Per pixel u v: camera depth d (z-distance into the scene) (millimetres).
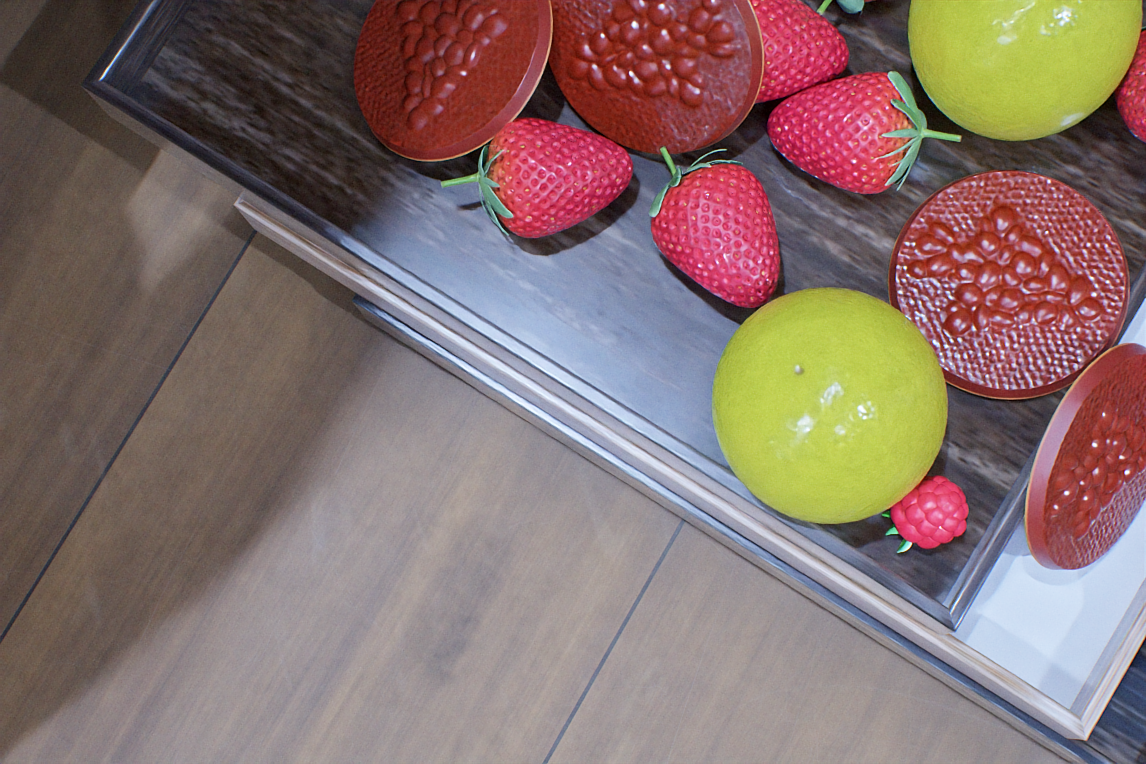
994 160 569
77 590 628
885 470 496
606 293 569
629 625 615
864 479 495
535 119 552
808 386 490
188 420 637
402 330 607
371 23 582
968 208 560
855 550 527
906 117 542
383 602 621
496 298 570
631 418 537
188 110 588
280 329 641
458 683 615
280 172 582
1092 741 593
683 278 568
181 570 627
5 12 668
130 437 637
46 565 630
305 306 642
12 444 639
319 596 623
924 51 531
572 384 540
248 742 615
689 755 606
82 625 626
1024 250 555
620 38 549
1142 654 597
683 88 548
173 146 568
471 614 619
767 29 543
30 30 667
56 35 666
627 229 572
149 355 642
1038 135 538
